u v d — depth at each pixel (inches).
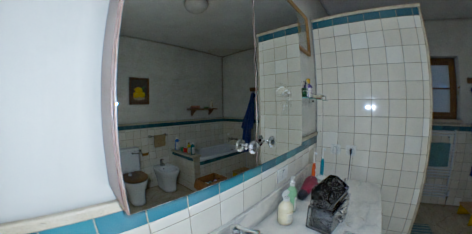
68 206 10.48
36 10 7.78
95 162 12.66
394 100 40.39
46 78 9.38
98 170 12.82
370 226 24.22
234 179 25.93
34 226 7.51
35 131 8.88
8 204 6.60
